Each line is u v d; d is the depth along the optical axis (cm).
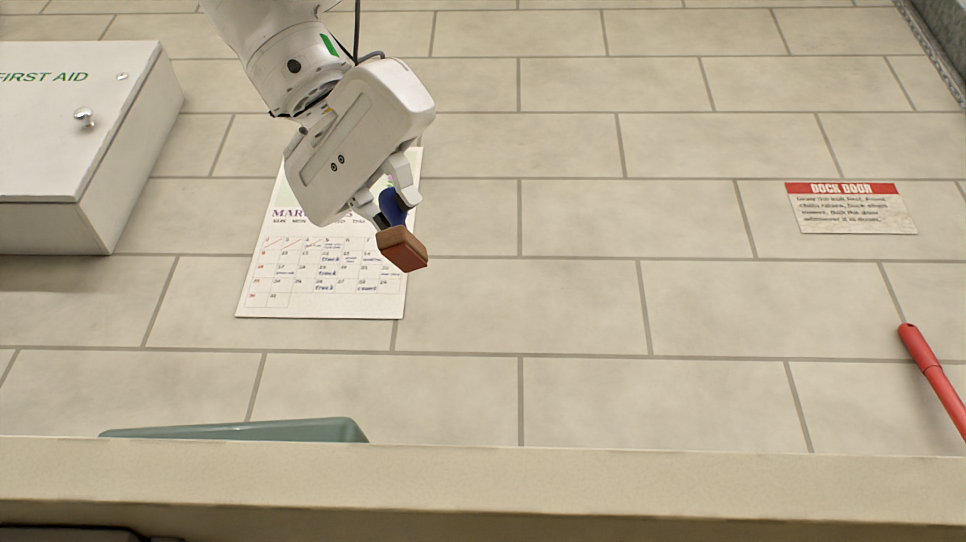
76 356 116.7
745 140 144.7
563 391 109.4
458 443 104.5
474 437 105.0
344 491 35.4
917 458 35.4
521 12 178.2
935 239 126.2
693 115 150.3
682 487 34.9
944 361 110.4
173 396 111.3
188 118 155.7
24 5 188.9
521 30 173.0
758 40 166.9
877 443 102.2
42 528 37.6
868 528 33.9
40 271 128.8
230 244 131.4
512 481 35.4
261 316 120.2
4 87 139.8
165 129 150.9
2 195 120.1
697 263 124.6
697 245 127.2
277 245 130.4
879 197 132.9
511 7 179.8
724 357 112.2
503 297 121.3
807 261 124.0
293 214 135.3
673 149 143.7
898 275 121.4
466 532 36.5
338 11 181.5
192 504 35.4
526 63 164.3
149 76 144.0
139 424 108.4
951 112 148.0
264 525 36.9
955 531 33.7
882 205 131.6
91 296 124.7
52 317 122.0
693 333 115.3
